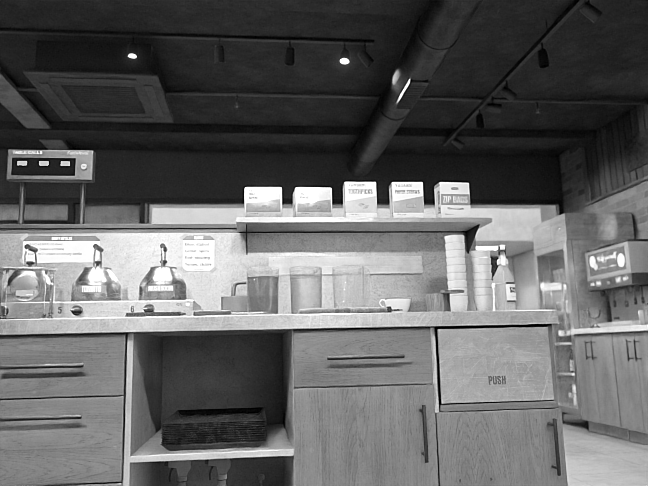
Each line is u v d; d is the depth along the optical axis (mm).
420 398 1885
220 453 1806
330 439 1835
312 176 6935
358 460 1834
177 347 2454
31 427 1752
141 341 1977
